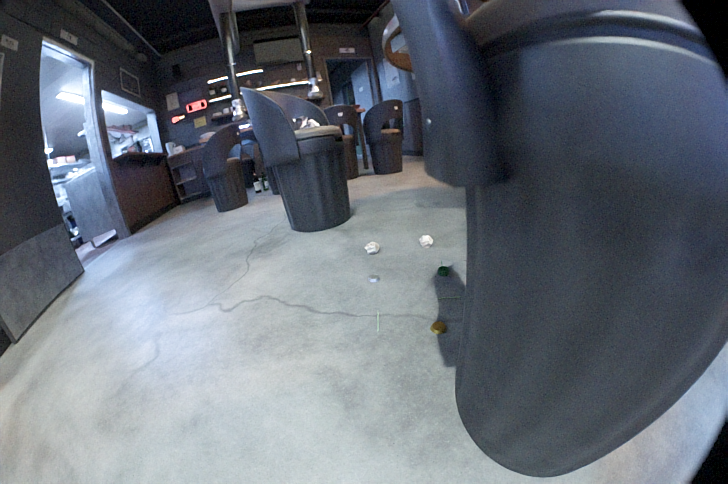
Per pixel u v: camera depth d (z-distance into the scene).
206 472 0.208
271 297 0.608
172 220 2.185
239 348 0.446
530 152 0.085
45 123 1.866
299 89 3.658
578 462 0.099
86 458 0.161
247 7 1.854
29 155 0.622
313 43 3.368
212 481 0.197
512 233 0.125
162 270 0.920
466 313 0.234
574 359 0.089
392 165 2.157
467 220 0.196
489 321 0.168
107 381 0.345
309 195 0.939
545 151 0.076
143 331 0.521
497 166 0.109
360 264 0.694
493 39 0.076
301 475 0.213
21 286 0.539
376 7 2.813
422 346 0.385
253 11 2.405
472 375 0.206
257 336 0.475
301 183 0.914
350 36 3.473
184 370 0.393
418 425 0.257
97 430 0.225
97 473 0.145
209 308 0.597
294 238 0.987
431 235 0.794
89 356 0.415
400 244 0.771
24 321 0.504
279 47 3.179
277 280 0.686
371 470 0.212
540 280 0.104
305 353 0.417
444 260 0.632
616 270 0.062
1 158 0.373
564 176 0.072
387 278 0.603
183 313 0.587
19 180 0.556
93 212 1.846
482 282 0.167
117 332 0.520
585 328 0.082
